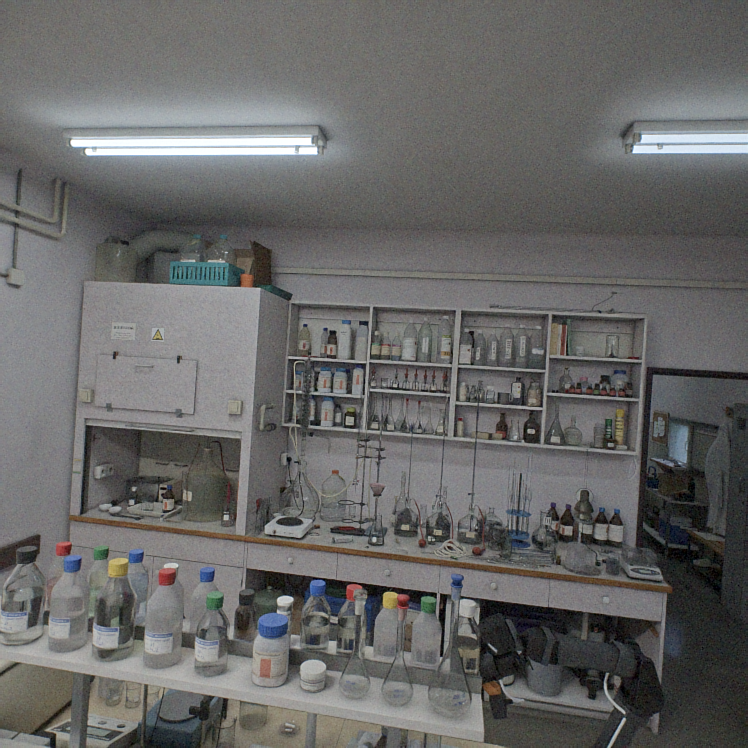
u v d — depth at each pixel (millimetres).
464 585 2993
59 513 3366
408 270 3801
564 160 2431
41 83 2038
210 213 3666
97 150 2526
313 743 1398
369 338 3640
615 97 1878
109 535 3353
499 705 1191
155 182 3096
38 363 3119
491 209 3194
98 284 3368
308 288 3920
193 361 3244
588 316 3447
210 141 2331
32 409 3097
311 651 1047
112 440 3722
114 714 1528
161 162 2775
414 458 3784
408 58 1726
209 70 1872
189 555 3264
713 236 3427
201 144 2346
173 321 3283
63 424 3351
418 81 1857
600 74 1746
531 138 2234
